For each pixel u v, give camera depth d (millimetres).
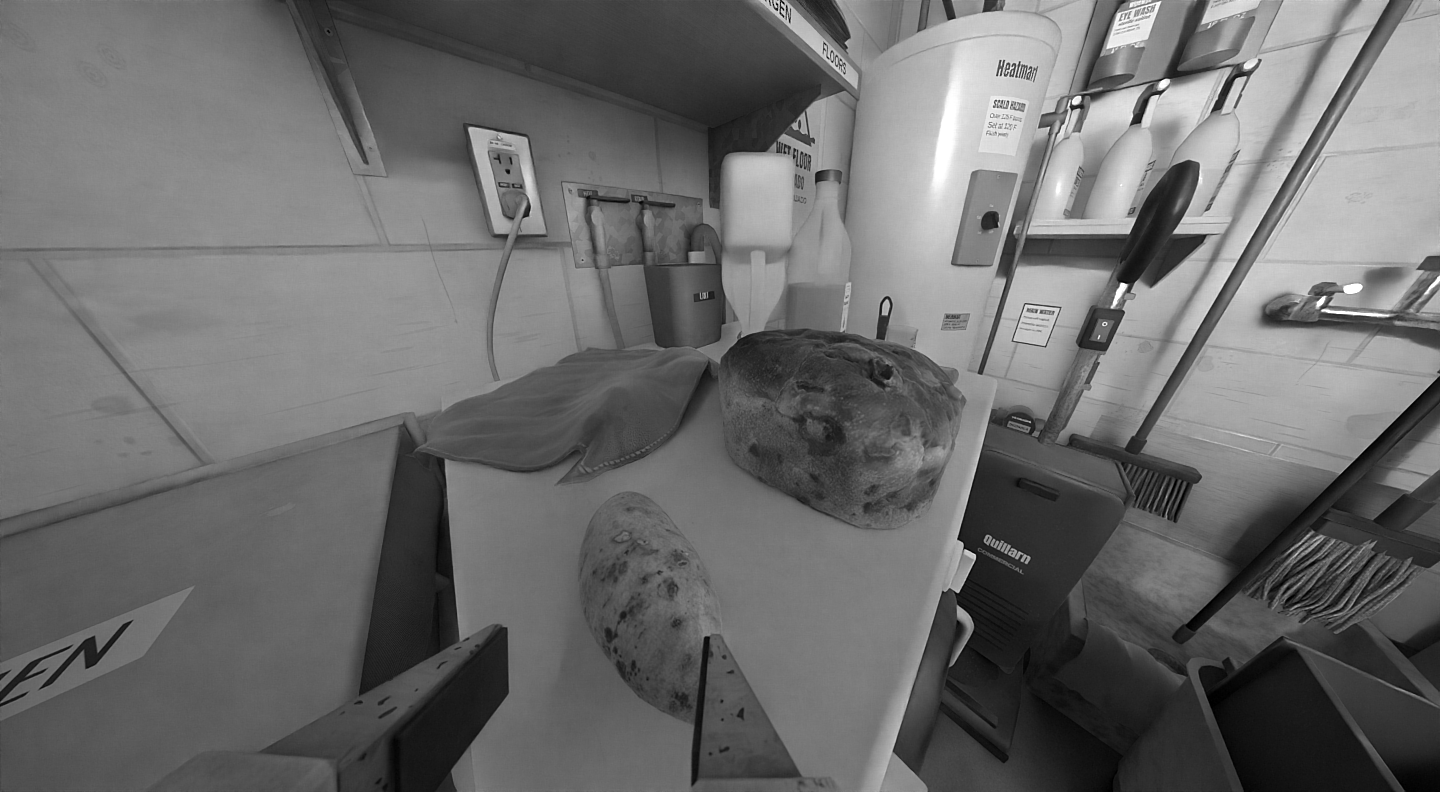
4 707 113
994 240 712
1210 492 776
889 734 102
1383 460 588
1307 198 577
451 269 372
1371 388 579
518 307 439
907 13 959
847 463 165
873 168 779
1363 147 523
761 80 419
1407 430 460
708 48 349
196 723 112
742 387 206
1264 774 353
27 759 101
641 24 308
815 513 196
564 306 486
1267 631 738
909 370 177
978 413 316
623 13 292
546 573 157
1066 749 642
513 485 218
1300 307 580
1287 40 546
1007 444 599
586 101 426
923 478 158
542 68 379
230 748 106
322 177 279
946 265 747
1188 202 343
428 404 390
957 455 249
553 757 96
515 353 452
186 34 213
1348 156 535
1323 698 328
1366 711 342
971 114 622
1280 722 357
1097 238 791
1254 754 370
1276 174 594
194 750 105
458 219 363
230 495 230
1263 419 688
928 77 632
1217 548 791
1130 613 850
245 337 271
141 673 125
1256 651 745
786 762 52
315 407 316
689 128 555
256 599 157
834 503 181
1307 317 573
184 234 235
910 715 241
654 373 351
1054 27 569
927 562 162
